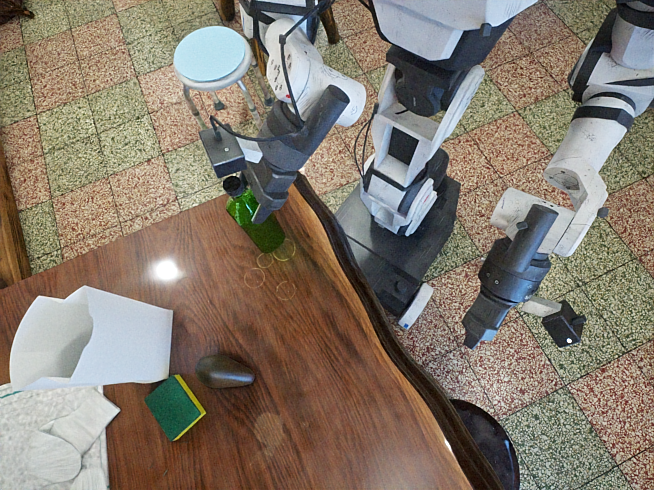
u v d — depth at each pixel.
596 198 0.475
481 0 0.359
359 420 0.675
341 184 1.713
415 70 0.601
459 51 0.473
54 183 1.801
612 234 1.556
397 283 1.283
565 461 1.273
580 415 1.321
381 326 0.760
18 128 1.938
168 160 1.814
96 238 1.680
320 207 0.867
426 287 1.346
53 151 1.871
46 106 1.982
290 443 0.668
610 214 1.589
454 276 1.528
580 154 0.500
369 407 0.682
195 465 0.663
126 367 0.584
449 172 1.705
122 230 1.688
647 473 1.248
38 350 0.532
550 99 1.822
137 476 0.662
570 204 1.615
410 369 0.730
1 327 0.775
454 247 1.573
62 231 1.703
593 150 0.497
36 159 1.859
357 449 0.659
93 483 0.651
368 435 0.666
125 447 0.680
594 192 0.478
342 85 0.468
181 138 1.858
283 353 0.725
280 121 0.486
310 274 0.780
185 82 1.409
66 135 1.904
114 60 2.078
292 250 0.802
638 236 1.547
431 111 0.691
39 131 1.923
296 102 0.458
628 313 1.438
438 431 0.662
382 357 0.712
